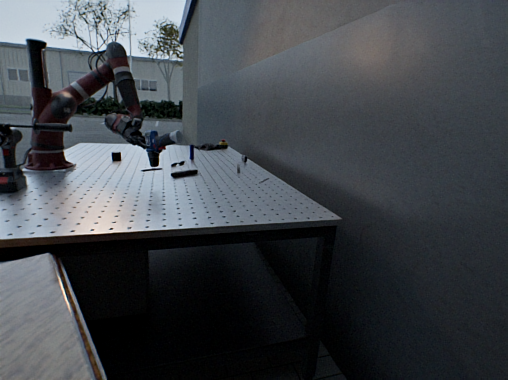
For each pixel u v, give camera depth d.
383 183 1.021
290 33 1.743
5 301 0.549
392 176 0.980
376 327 1.061
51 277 0.631
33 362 0.427
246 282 1.492
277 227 0.972
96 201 1.061
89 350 0.464
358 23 1.142
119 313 1.195
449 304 0.789
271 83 2.053
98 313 1.169
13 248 0.766
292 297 1.754
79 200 1.060
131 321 1.177
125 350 1.037
